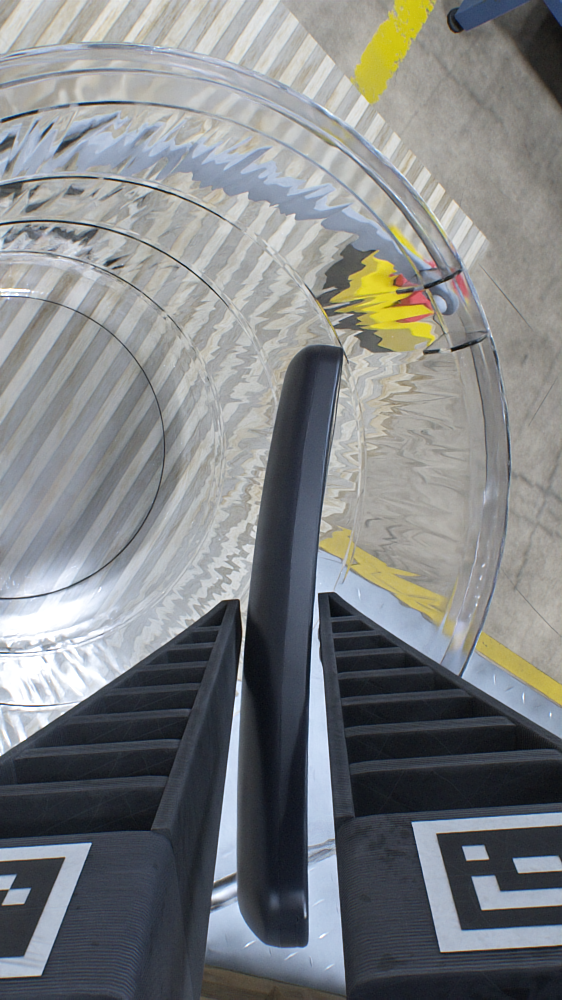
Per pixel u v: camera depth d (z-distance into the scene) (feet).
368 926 0.241
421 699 0.396
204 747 0.389
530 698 6.436
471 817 0.286
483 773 0.327
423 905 0.247
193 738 0.371
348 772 0.327
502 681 6.241
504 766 0.326
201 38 1.740
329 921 5.698
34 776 0.370
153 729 0.402
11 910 0.259
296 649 0.540
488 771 0.326
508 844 0.269
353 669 0.468
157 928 0.262
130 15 1.659
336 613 0.586
